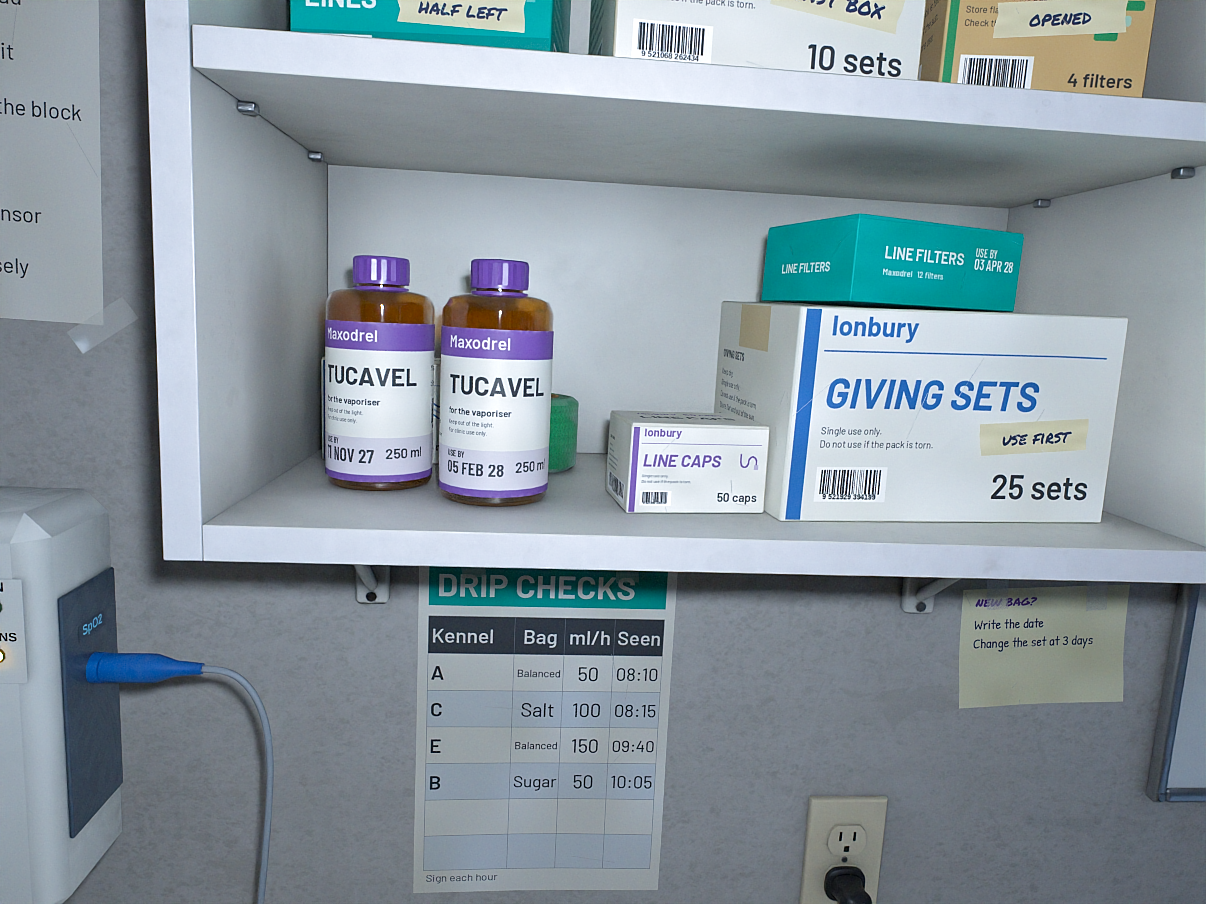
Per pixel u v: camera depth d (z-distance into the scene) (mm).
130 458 628
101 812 527
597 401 631
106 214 600
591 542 402
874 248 435
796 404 439
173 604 648
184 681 659
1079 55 446
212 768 672
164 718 662
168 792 672
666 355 630
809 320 434
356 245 599
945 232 452
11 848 472
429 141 487
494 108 400
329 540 391
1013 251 473
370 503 442
